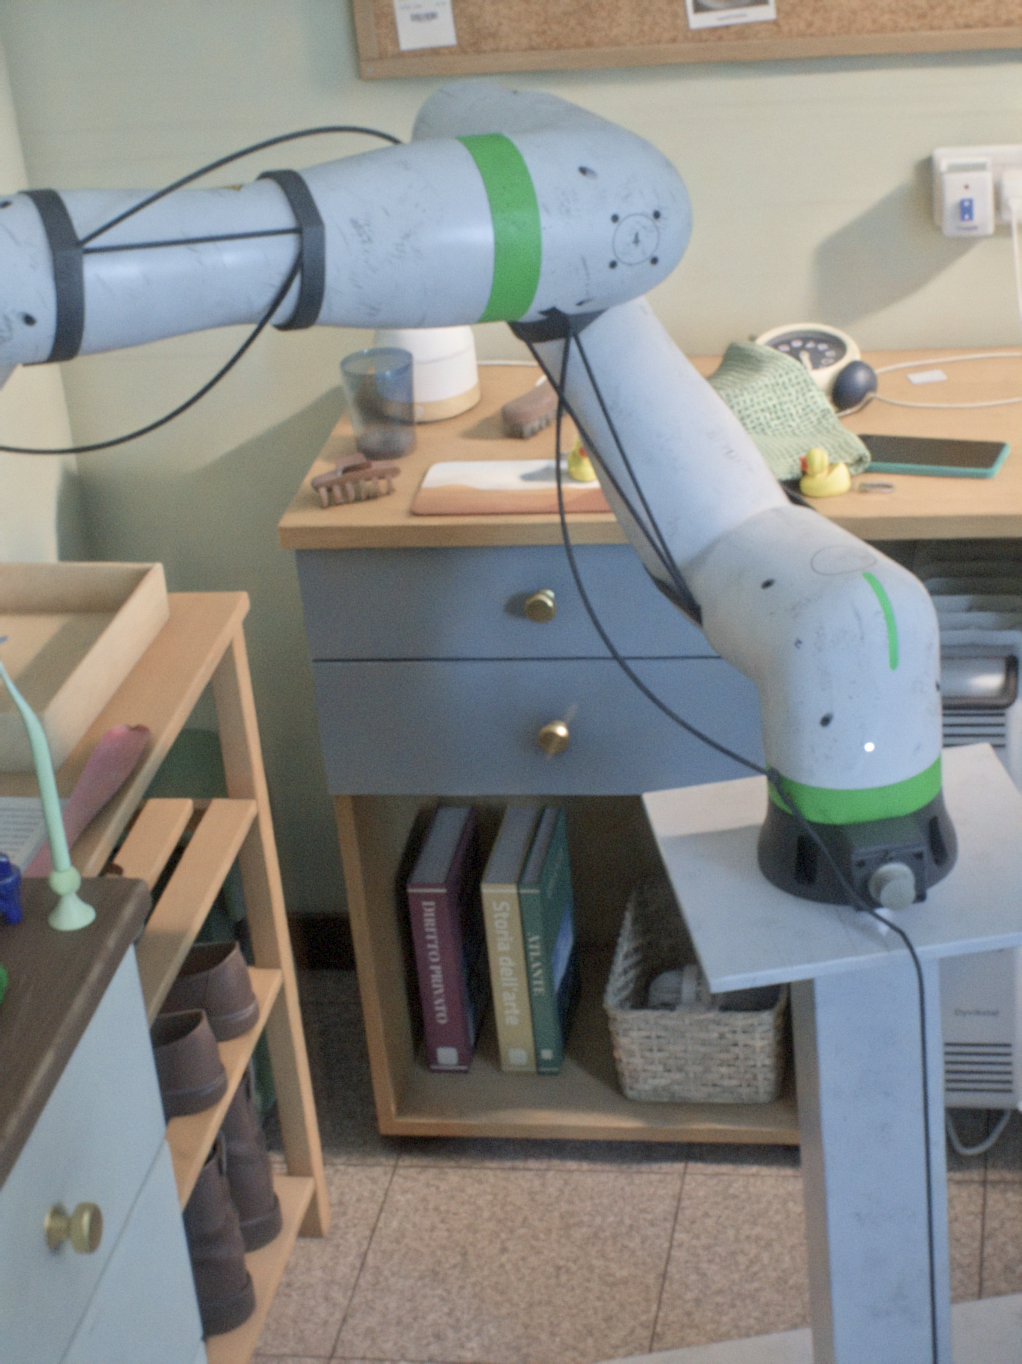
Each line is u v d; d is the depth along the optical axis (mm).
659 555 2223
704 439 2233
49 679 2585
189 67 3009
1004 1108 3100
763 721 2219
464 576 2776
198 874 2667
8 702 2551
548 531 2712
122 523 3268
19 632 2680
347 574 2796
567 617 2777
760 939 2185
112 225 1779
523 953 3094
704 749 2817
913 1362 2449
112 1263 1952
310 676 3317
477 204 1876
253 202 1846
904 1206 2376
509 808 3206
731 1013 3019
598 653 2789
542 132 1932
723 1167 3064
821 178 2948
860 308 3004
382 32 2946
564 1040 3194
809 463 2684
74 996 1855
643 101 2943
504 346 3091
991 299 2976
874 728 2157
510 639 2798
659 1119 3069
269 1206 2878
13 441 3055
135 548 3280
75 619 2693
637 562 2738
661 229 1929
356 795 2960
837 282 2996
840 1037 2296
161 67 3014
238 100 3016
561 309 1947
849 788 2180
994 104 2884
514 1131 3092
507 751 2856
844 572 2149
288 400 3163
